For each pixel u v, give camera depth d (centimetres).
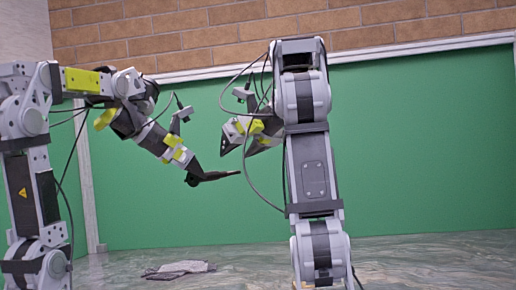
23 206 93.1
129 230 201.5
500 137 175.3
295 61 110.0
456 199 178.7
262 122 119.3
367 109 182.9
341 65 184.0
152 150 119.7
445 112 178.2
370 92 182.5
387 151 182.3
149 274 158.1
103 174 202.6
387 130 182.0
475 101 176.2
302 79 87.9
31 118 90.3
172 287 145.1
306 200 86.2
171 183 197.6
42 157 93.1
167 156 116.2
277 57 91.5
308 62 100.7
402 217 182.3
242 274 151.3
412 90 179.9
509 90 174.1
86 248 201.2
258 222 191.9
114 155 201.4
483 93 175.7
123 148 200.6
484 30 200.9
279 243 187.2
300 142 88.4
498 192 176.1
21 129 89.1
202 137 194.5
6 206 162.3
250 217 192.4
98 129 115.0
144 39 229.0
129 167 200.4
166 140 115.8
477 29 201.4
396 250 161.4
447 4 203.2
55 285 92.7
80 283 158.9
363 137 183.6
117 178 201.5
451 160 178.5
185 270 157.2
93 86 104.7
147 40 228.8
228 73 188.5
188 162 117.3
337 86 184.5
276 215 190.6
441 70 177.8
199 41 224.0
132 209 200.9
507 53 173.7
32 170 91.1
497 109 175.1
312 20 213.9
